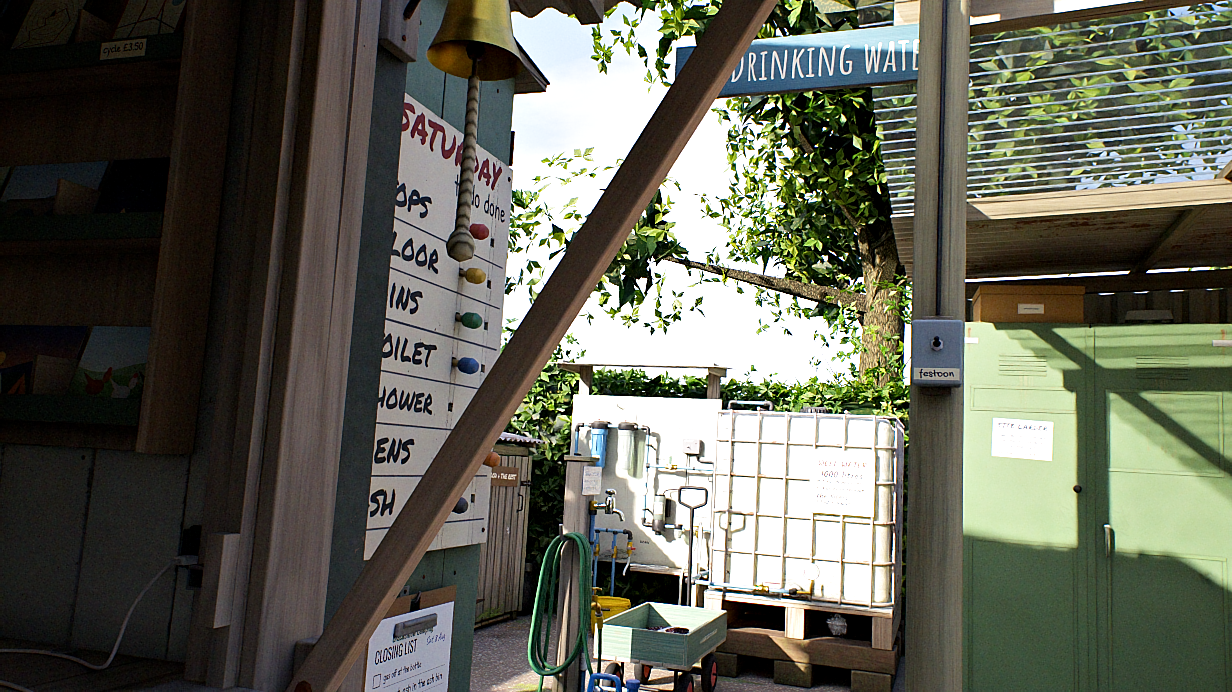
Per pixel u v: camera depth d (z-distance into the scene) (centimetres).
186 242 101.5
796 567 505.2
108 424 104.5
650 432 652.9
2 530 111.5
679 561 634.2
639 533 645.9
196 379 103.1
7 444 113.1
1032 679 334.9
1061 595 335.4
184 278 101.3
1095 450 337.9
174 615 102.0
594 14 171.0
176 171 100.2
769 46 167.0
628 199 80.2
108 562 106.1
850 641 500.9
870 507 493.8
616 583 662.7
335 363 93.2
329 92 91.8
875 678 481.2
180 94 101.4
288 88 89.5
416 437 125.5
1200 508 325.3
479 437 81.8
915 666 126.4
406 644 124.4
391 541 83.3
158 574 95.5
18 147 117.7
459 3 98.3
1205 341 331.4
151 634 102.8
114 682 91.4
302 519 88.9
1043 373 346.7
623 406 661.9
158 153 110.2
